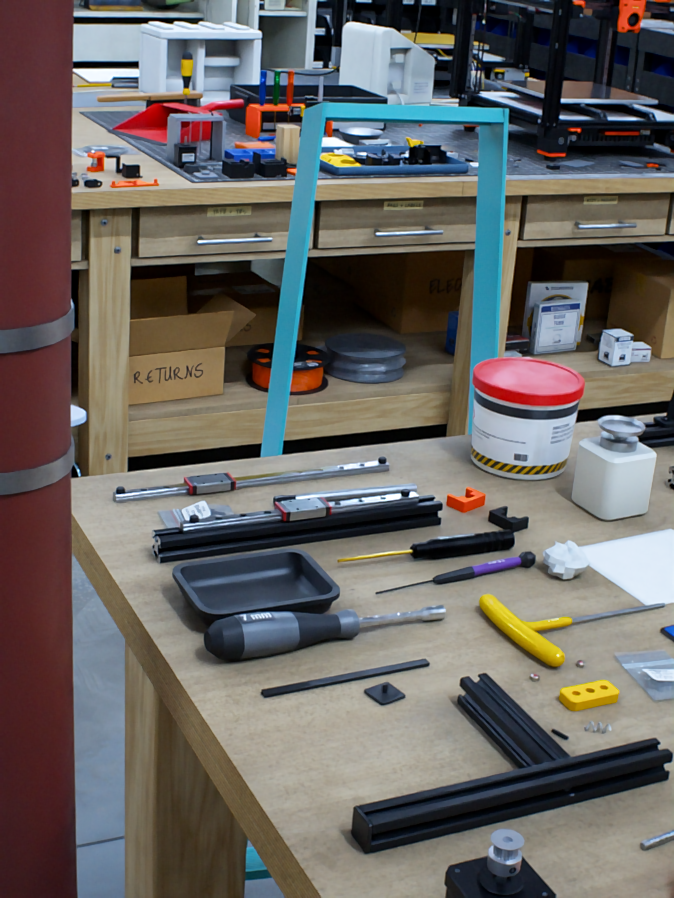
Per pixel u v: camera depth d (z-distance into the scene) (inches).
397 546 44.28
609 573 43.44
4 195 27.31
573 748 34.43
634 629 40.25
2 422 29.10
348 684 36.55
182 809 47.80
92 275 115.36
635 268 154.56
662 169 136.78
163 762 46.71
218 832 48.85
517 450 49.27
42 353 29.11
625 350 146.81
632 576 43.35
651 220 136.89
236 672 36.73
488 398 49.22
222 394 131.52
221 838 49.01
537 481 49.84
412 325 152.60
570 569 42.52
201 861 49.04
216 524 42.68
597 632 39.95
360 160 126.68
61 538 31.29
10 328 28.41
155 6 255.72
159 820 47.58
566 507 47.92
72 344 142.21
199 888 49.48
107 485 47.11
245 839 49.50
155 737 46.25
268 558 41.47
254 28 230.27
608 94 143.16
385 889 29.12
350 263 168.39
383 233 123.33
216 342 128.90
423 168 124.77
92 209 113.22
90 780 89.08
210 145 124.54
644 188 132.73
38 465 29.97
